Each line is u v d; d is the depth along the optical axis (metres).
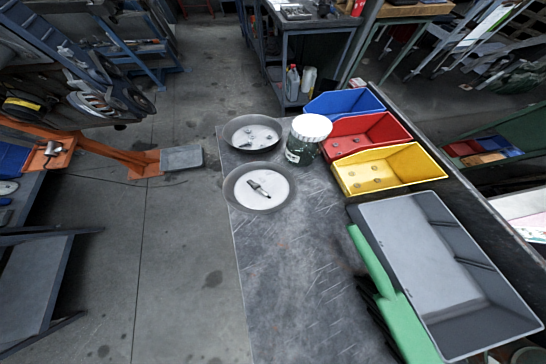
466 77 1.938
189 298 0.851
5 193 0.915
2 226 0.845
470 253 0.196
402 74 1.934
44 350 0.745
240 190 0.254
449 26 1.422
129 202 1.092
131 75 1.751
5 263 0.905
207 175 1.207
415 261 0.211
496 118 1.596
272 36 1.865
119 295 0.849
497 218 0.168
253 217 0.237
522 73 1.728
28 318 0.674
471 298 0.193
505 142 1.167
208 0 2.456
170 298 0.849
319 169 0.280
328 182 0.268
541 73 1.695
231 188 0.246
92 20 1.506
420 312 0.186
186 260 0.935
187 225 1.029
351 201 0.253
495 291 0.182
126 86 0.626
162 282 0.881
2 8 0.333
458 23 1.381
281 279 0.201
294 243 0.221
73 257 0.928
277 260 0.211
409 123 0.233
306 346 0.172
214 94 1.665
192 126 1.442
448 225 0.211
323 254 0.216
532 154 0.761
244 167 0.247
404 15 0.772
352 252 0.218
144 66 1.450
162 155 1.214
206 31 2.352
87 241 0.970
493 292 0.184
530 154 0.767
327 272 0.206
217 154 1.302
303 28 0.750
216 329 0.794
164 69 1.774
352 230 0.169
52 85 0.497
